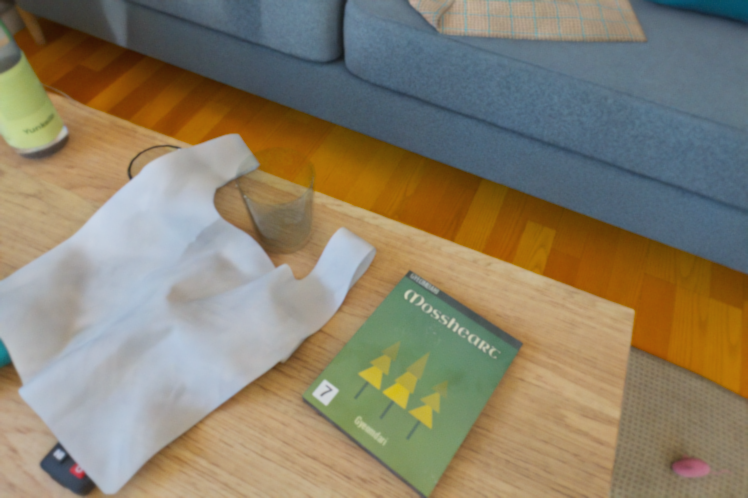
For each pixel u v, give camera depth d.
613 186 0.877
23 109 0.551
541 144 0.879
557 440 0.450
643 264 1.089
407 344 0.480
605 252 1.102
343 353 0.471
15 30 1.435
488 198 1.174
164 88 1.336
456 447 0.428
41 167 0.602
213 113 1.291
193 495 0.410
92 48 1.418
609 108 0.763
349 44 0.885
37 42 1.400
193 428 0.440
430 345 0.480
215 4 0.942
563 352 0.500
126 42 1.156
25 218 0.558
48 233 0.548
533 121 0.836
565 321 0.520
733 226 0.834
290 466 0.426
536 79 0.779
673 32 0.817
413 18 0.825
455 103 0.878
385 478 0.425
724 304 1.041
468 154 0.965
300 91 1.033
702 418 0.894
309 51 0.932
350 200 1.148
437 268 0.549
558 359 0.495
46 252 0.534
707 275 1.081
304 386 0.466
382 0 0.848
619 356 0.501
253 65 1.035
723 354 0.975
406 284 0.518
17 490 0.405
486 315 0.519
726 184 0.772
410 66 0.858
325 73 0.968
